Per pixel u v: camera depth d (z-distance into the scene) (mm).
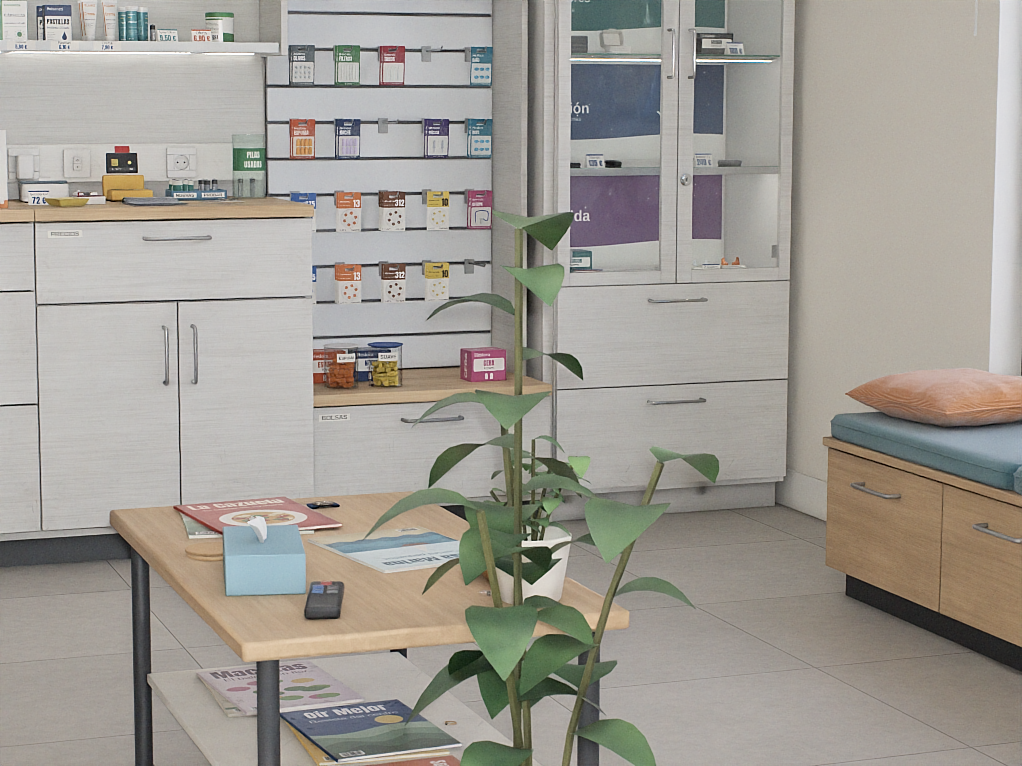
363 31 6107
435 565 3390
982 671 4551
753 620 4988
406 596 3192
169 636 4825
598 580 5393
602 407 6077
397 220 6101
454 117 6230
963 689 4414
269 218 5578
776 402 6264
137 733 3859
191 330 5531
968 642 4737
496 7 6200
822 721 4187
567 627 2698
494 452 5943
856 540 5063
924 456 4757
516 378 2708
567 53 5914
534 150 6102
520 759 2670
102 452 5490
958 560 4653
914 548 4821
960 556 4645
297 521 3694
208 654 4672
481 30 6226
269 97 6038
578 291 6010
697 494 6283
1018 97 5288
